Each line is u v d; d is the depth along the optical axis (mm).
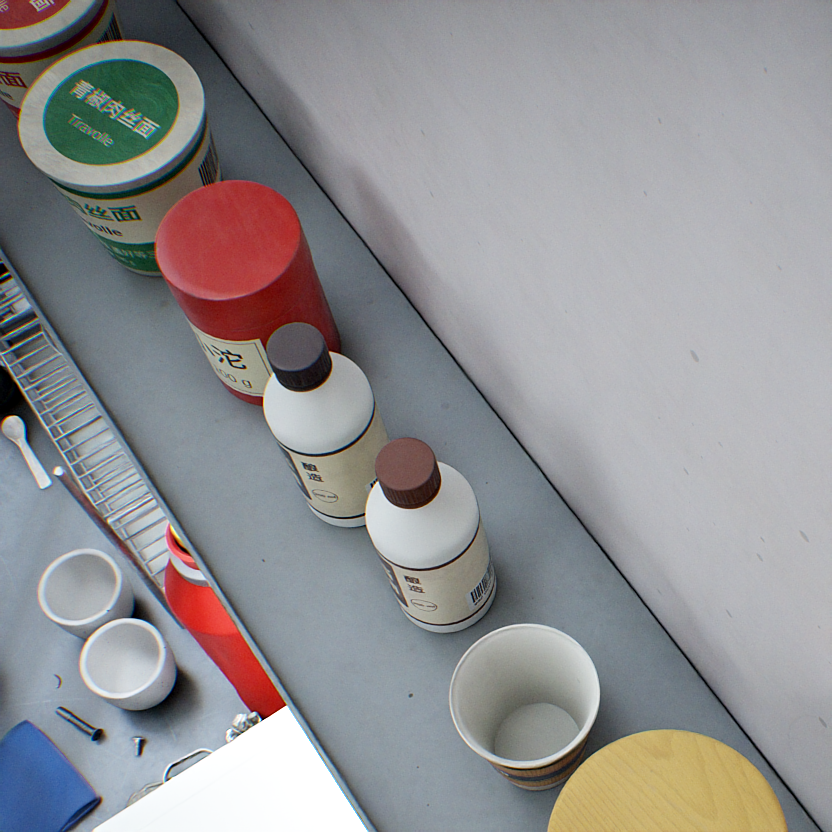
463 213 683
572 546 827
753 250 431
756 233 423
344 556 828
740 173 410
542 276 631
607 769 586
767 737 746
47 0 867
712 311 486
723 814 577
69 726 1520
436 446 856
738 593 646
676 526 671
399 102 670
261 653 792
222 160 948
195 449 859
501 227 642
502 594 815
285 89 868
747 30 362
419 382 874
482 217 659
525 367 747
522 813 763
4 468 1650
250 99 969
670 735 591
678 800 580
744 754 773
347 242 918
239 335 797
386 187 787
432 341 886
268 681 1378
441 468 718
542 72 496
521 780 733
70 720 1514
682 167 442
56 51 869
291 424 736
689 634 766
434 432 860
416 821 763
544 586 817
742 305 461
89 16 870
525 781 734
